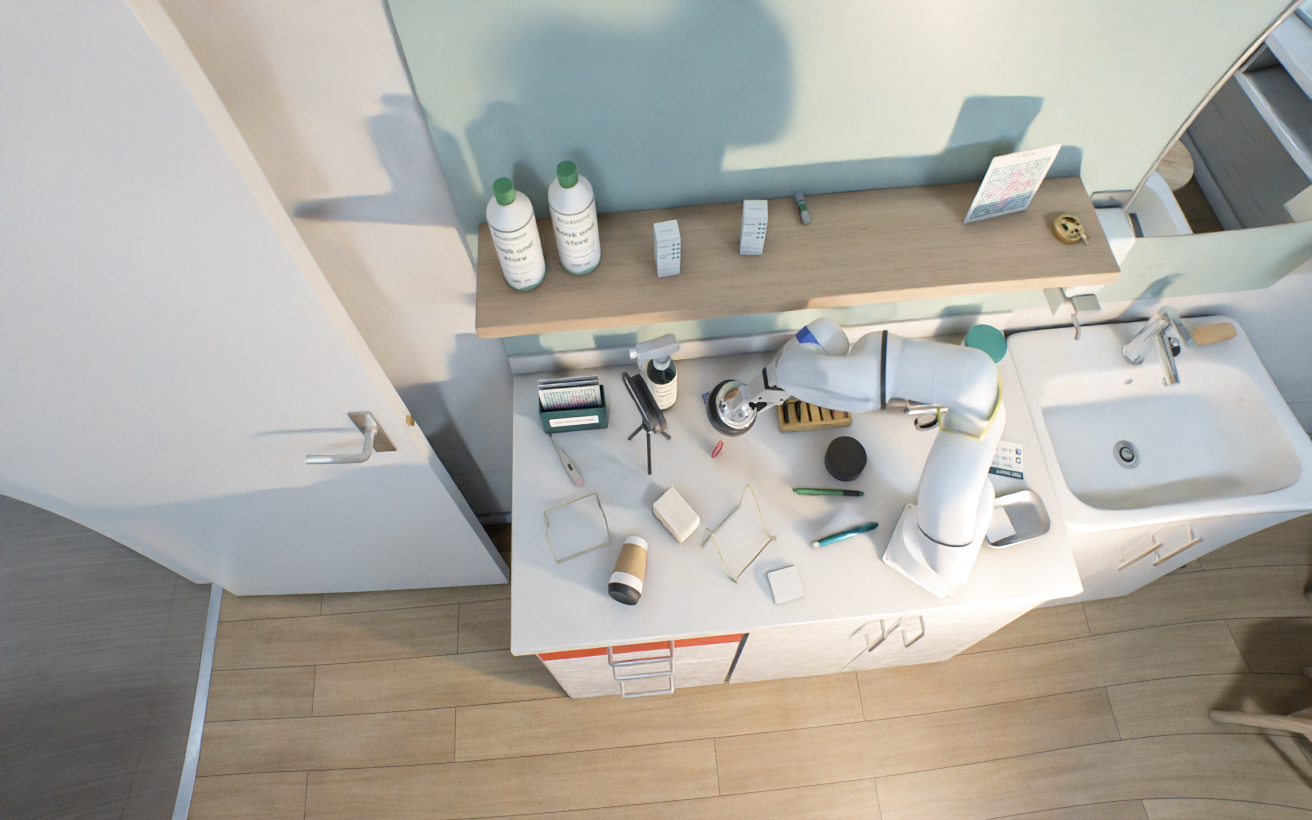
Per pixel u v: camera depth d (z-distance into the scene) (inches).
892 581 54.11
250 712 82.57
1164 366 58.30
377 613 87.56
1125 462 64.53
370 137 41.07
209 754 80.55
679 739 81.04
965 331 62.99
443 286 52.73
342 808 78.18
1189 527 59.44
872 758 79.80
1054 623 85.58
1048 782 78.05
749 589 54.02
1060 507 57.13
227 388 47.58
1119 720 80.58
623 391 61.38
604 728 81.65
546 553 55.45
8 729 82.67
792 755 80.12
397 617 87.32
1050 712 81.24
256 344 43.57
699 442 59.23
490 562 81.33
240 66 36.20
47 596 88.83
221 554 75.18
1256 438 61.69
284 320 41.74
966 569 43.30
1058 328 64.35
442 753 80.71
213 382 46.86
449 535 73.27
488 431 72.03
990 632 68.24
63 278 37.39
